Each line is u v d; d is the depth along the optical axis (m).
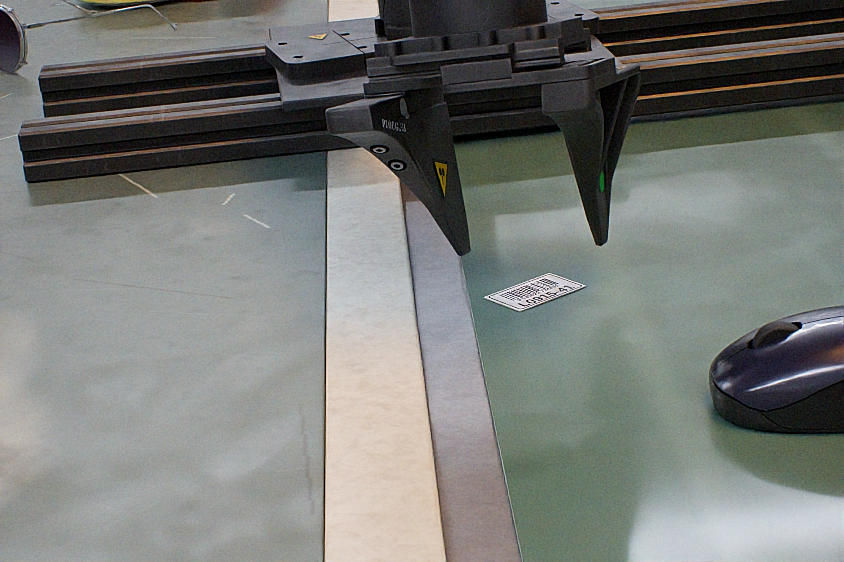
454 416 0.680
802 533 0.569
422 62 0.686
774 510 0.584
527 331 0.745
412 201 0.933
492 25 0.700
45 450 0.660
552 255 0.829
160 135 0.987
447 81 0.685
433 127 0.768
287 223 0.888
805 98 1.046
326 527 0.588
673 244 0.830
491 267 0.820
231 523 0.595
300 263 0.831
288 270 0.823
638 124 1.023
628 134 1.005
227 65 1.115
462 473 0.634
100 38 1.334
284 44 1.067
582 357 0.715
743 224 0.848
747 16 1.145
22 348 0.758
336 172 0.964
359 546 0.573
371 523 0.587
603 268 0.808
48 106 1.110
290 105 0.974
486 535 0.590
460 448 0.653
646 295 0.772
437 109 0.777
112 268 0.845
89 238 0.890
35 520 0.608
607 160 0.770
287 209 0.909
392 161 0.741
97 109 1.115
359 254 0.837
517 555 0.576
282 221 0.892
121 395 0.702
